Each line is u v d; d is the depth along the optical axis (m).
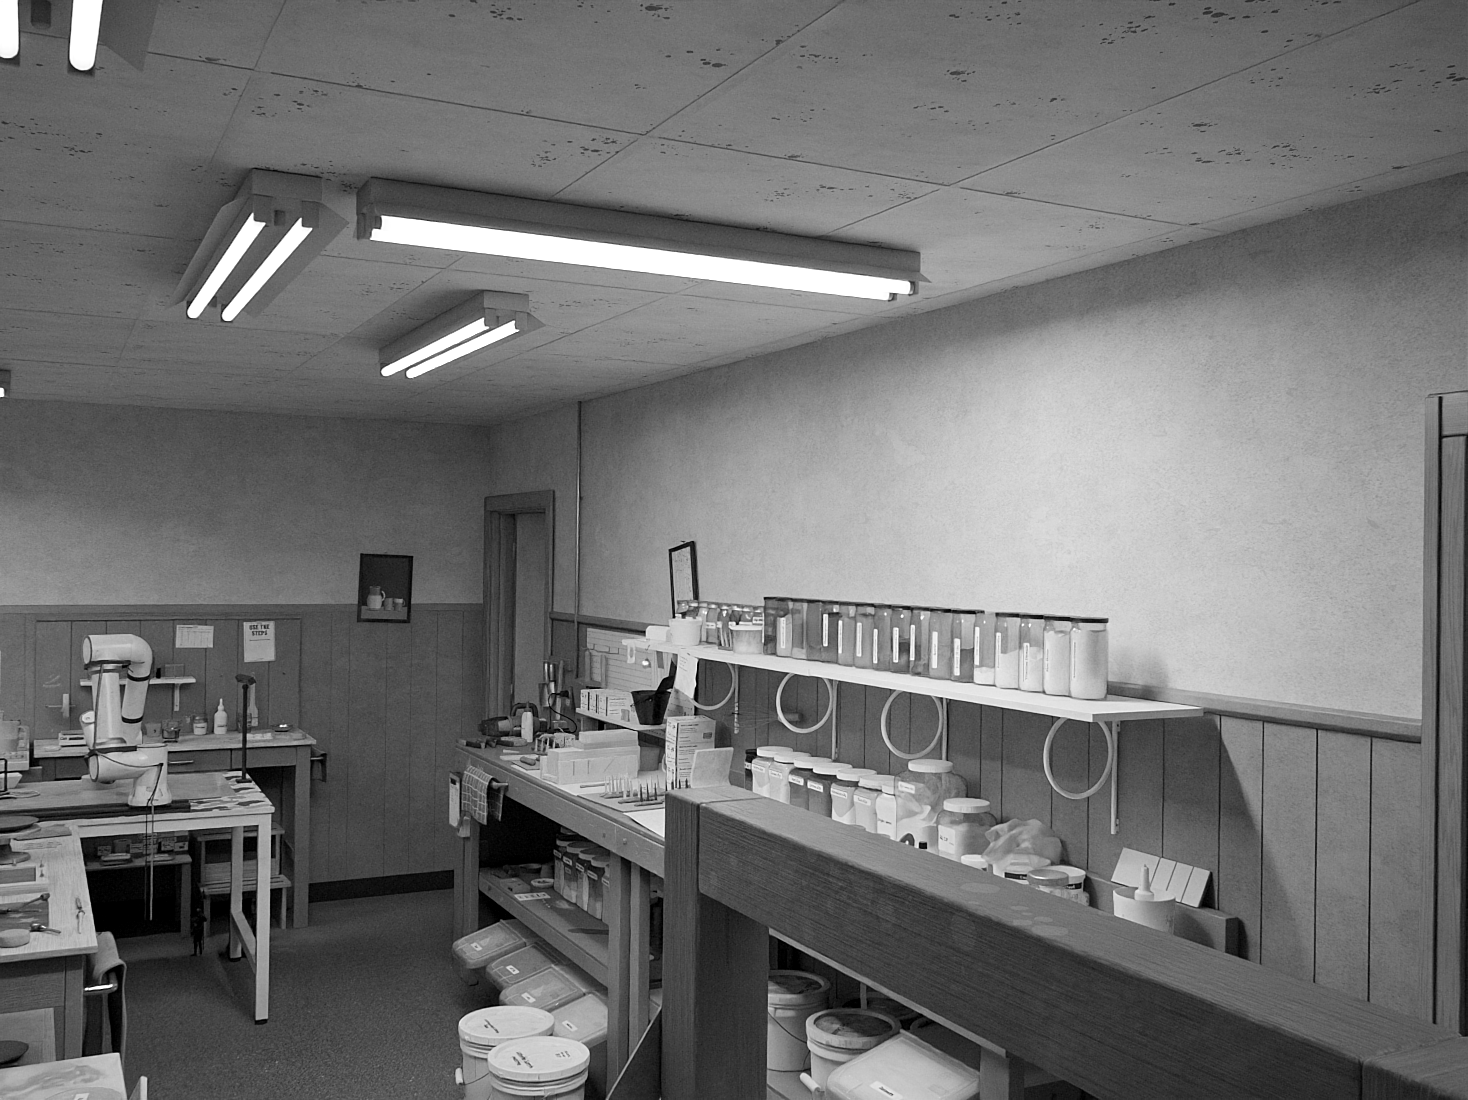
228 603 6.850
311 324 4.187
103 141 2.327
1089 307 3.239
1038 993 0.406
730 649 4.370
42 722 6.453
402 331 4.297
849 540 4.174
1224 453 2.865
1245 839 2.791
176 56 1.920
